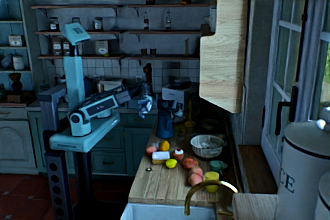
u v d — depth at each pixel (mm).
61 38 3635
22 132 3523
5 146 3605
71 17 3546
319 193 278
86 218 2566
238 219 446
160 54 3551
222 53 1783
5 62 3604
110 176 3571
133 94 2009
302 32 1039
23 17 3331
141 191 1803
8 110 3476
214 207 1720
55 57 3482
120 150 3388
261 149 1776
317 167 349
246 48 1805
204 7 3373
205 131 2605
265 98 1731
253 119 1787
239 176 1851
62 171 2244
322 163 345
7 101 3465
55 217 2388
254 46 1656
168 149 2234
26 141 3555
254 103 1756
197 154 2122
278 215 416
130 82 3702
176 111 2097
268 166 1596
